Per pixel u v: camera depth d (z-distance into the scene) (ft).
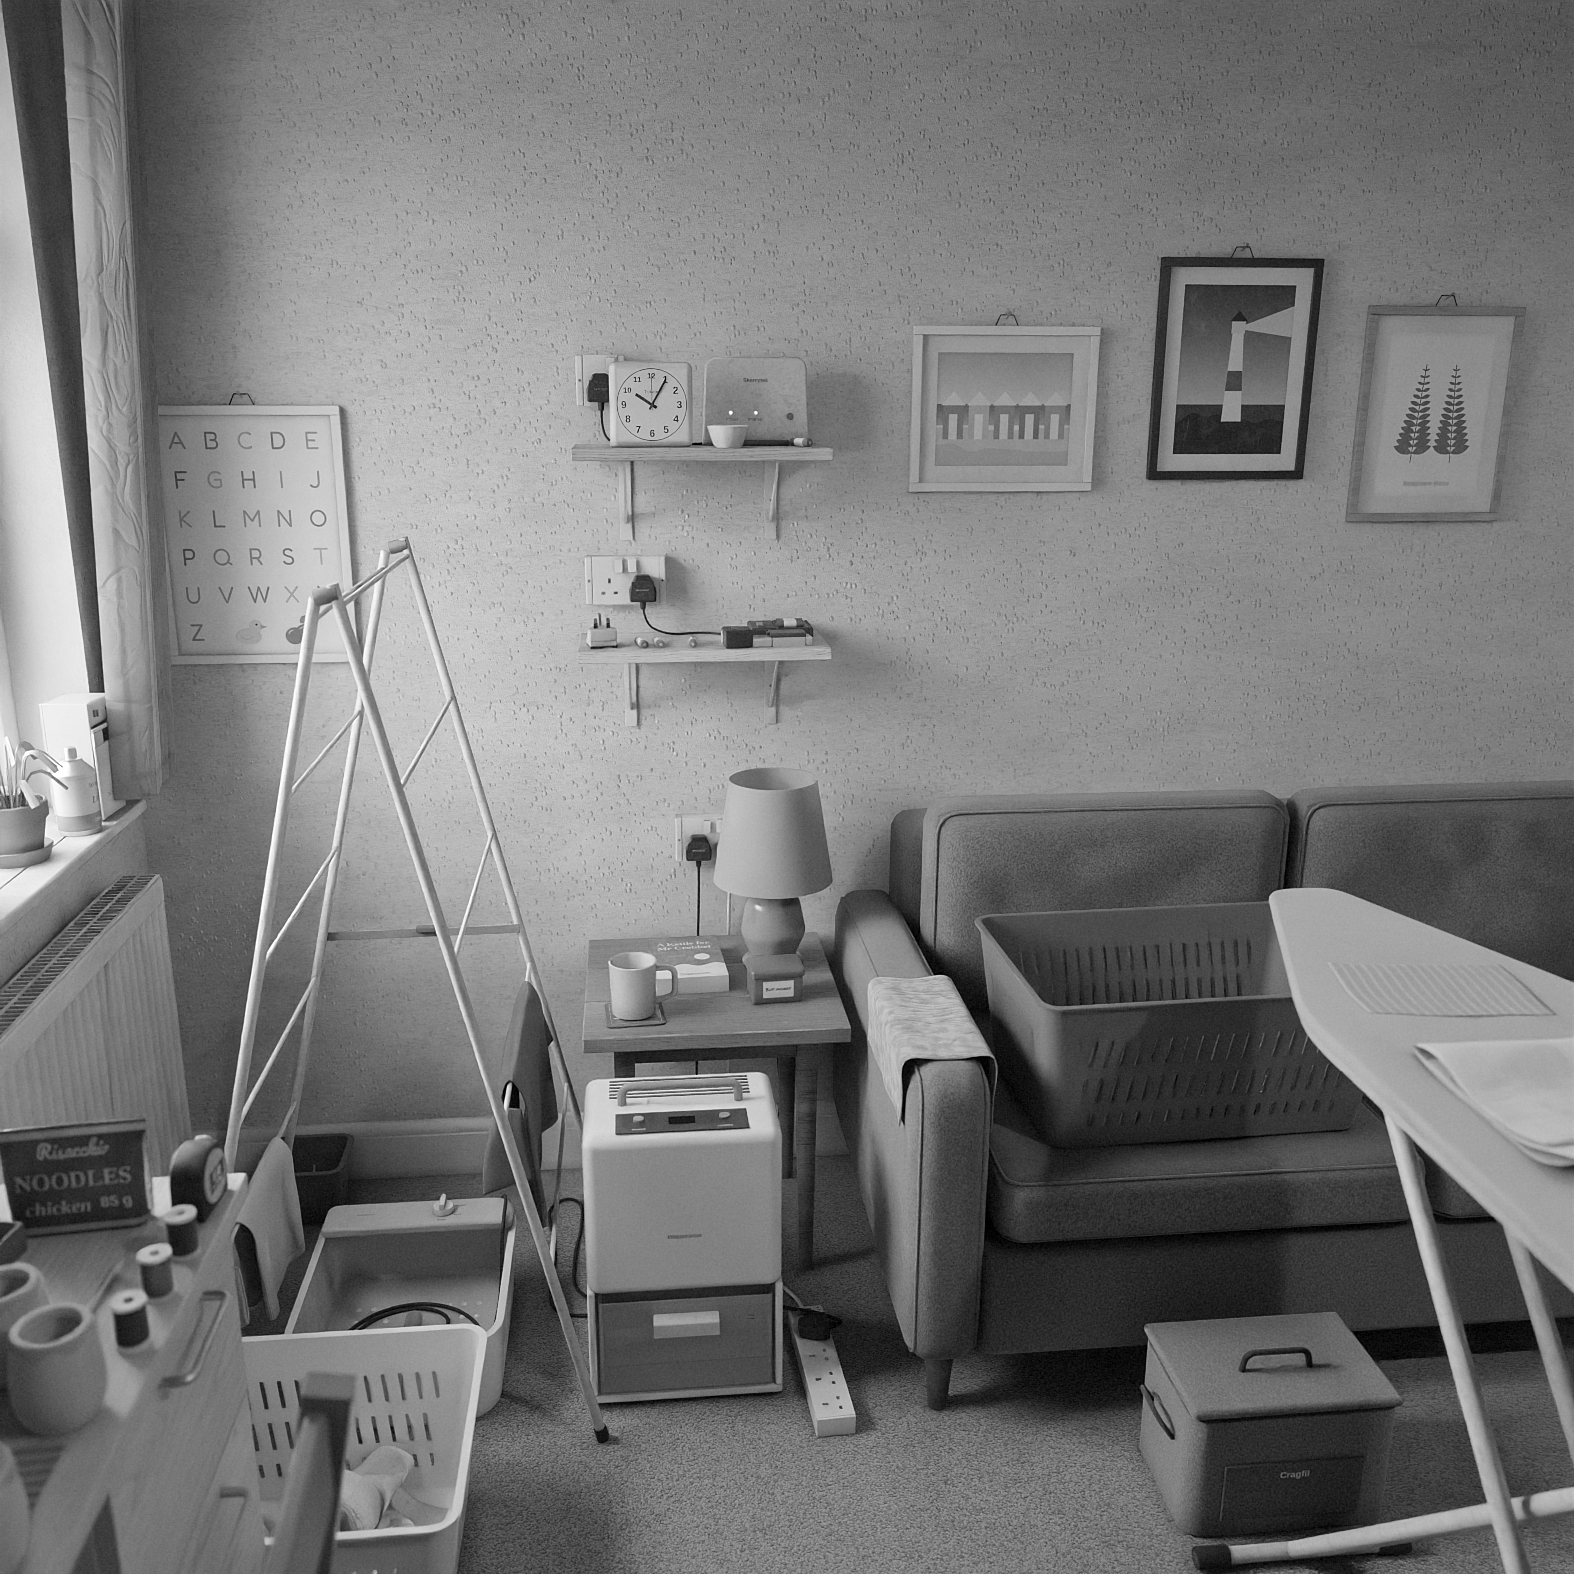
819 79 8.059
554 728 8.885
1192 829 8.419
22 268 7.368
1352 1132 7.317
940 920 8.474
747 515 8.660
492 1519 6.648
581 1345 7.860
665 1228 7.114
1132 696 9.215
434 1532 5.509
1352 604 9.202
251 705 8.658
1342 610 9.206
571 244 8.155
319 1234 8.887
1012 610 8.984
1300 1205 7.056
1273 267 8.552
